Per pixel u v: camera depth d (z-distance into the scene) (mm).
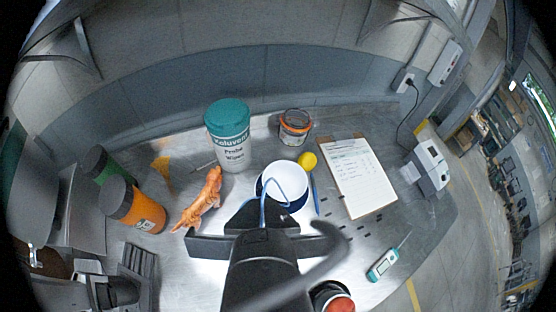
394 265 374
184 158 484
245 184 469
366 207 470
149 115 374
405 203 498
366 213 458
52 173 114
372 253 395
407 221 459
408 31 385
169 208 390
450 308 733
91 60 147
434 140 2288
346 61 471
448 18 99
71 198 172
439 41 429
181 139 485
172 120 430
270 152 540
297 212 424
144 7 151
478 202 1666
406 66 534
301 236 145
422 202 508
